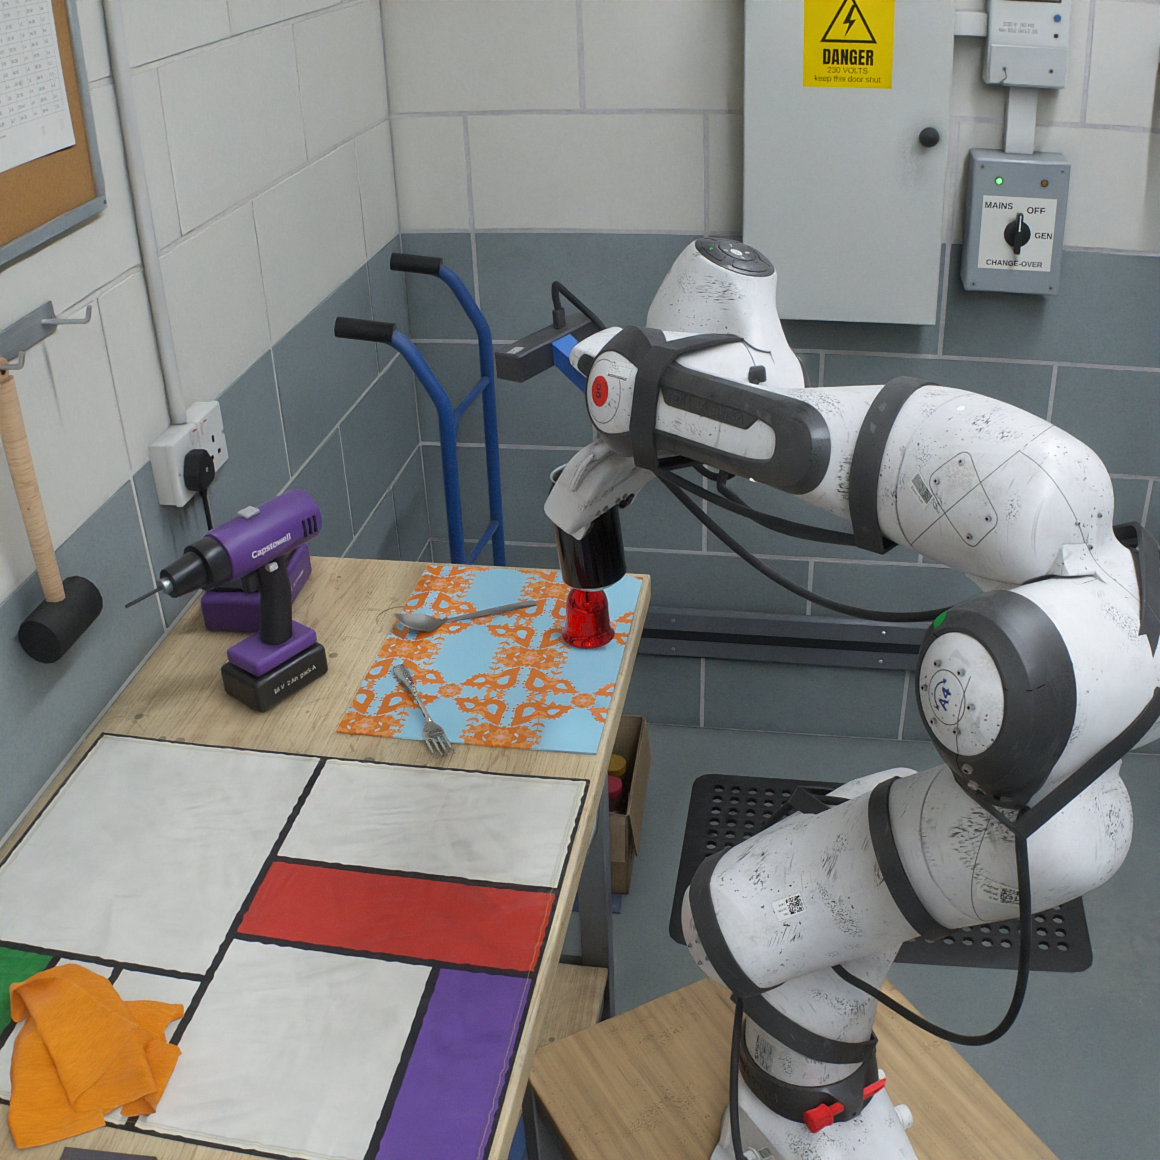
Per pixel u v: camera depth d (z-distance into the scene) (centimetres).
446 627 158.6
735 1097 97.5
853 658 269.5
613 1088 120.3
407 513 259.0
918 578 259.7
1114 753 68.0
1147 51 200.1
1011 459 71.4
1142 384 230.1
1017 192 208.5
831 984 99.9
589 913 189.7
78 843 125.2
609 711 142.6
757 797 265.2
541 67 221.4
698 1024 126.8
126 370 146.1
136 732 142.0
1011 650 64.8
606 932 191.2
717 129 221.7
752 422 84.1
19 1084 96.2
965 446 73.8
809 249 218.3
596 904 188.5
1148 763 268.6
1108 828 71.3
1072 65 204.1
